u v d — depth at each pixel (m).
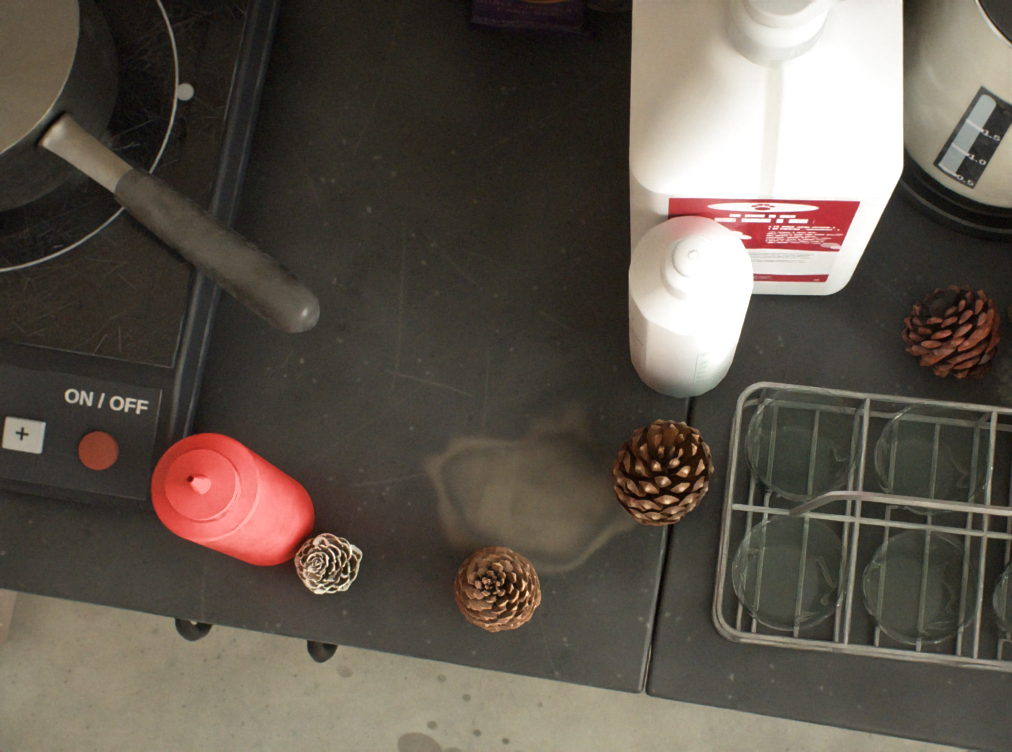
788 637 1.019
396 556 1.087
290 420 1.101
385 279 1.115
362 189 1.125
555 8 1.071
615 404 1.101
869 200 0.897
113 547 1.090
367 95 1.135
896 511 1.088
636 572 1.084
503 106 1.132
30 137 0.979
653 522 1.065
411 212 1.122
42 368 1.048
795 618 1.075
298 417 1.102
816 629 1.077
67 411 1.048
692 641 1.077
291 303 0.919
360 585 1.084
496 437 1.098
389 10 1.144
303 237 1.120
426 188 1.124
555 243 1.118
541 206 1.122
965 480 1.090
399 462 1.096
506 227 1.120
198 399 1.104
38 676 1.872
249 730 1.860
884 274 1.112
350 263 1.117
